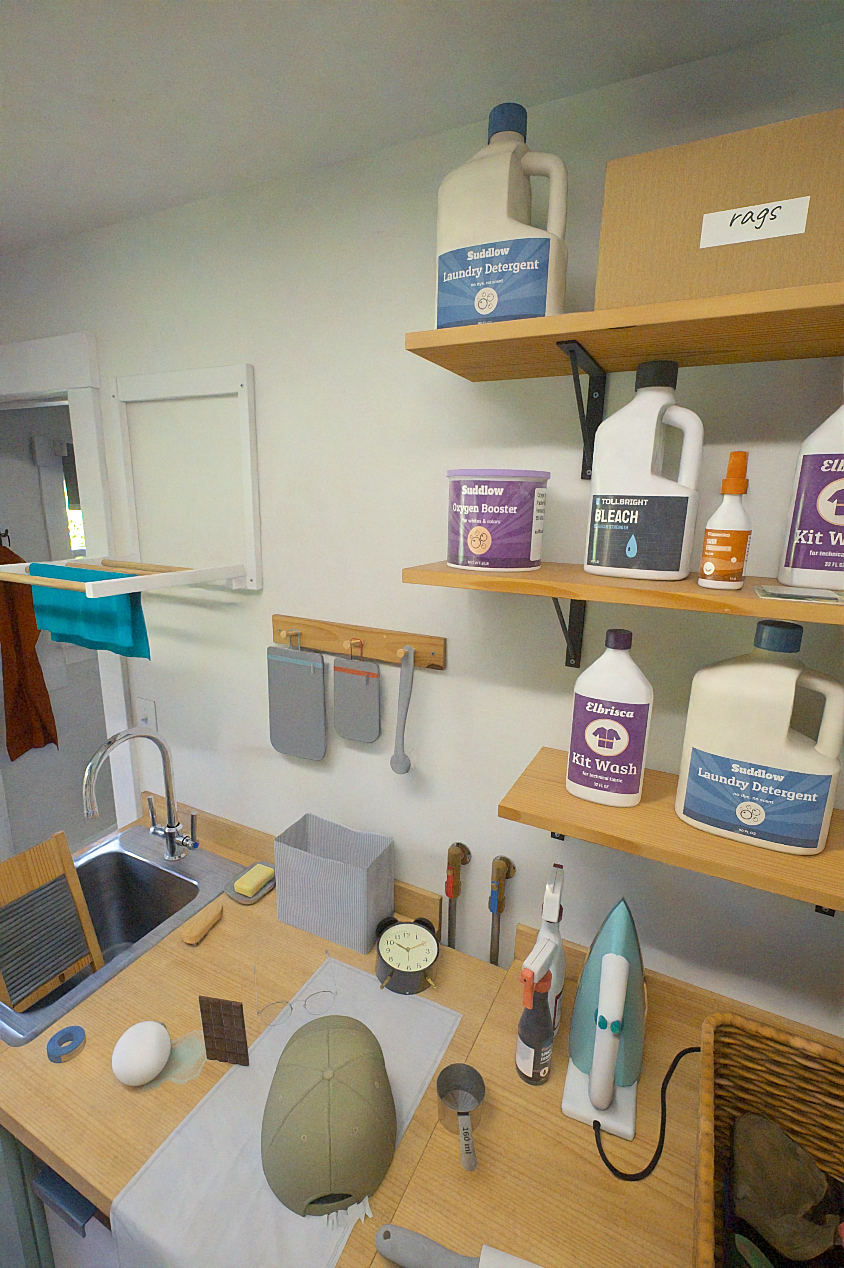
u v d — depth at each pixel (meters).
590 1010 0.848
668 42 0.700
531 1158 0.773
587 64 0.738
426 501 1.018
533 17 0.668
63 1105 0.826
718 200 0.569
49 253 1.318
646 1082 0.878
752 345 0.681
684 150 0.573
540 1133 0.804
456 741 1.090
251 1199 0.720
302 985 1.037
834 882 0.660
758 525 0.798
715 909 0.933
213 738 1.400
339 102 0.821
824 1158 0.689
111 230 1.220
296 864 1.132
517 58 0.731
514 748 1.038
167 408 1.250
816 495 0.676
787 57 0.688
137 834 1.477
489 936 1.147
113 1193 0.724
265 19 0.680
